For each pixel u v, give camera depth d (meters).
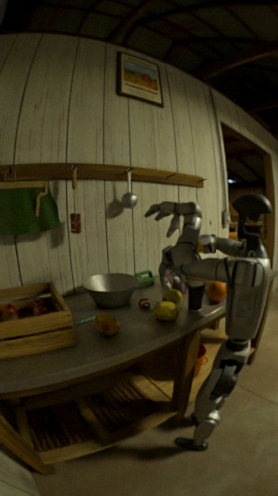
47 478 0.396
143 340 0.602
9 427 0.400
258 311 0.506
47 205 0.838
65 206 0.937
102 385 1.079
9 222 0.750
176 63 2.988
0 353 0.439
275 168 2.349
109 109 0.967
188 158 1.330
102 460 0.608
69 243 0.977
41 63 0.677
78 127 0.898
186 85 1.252
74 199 0.888
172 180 1.246
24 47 0.573
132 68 0.963
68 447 0.566
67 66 0.765
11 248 0.820
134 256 1.190
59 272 0.961
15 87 0.655
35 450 0.492
